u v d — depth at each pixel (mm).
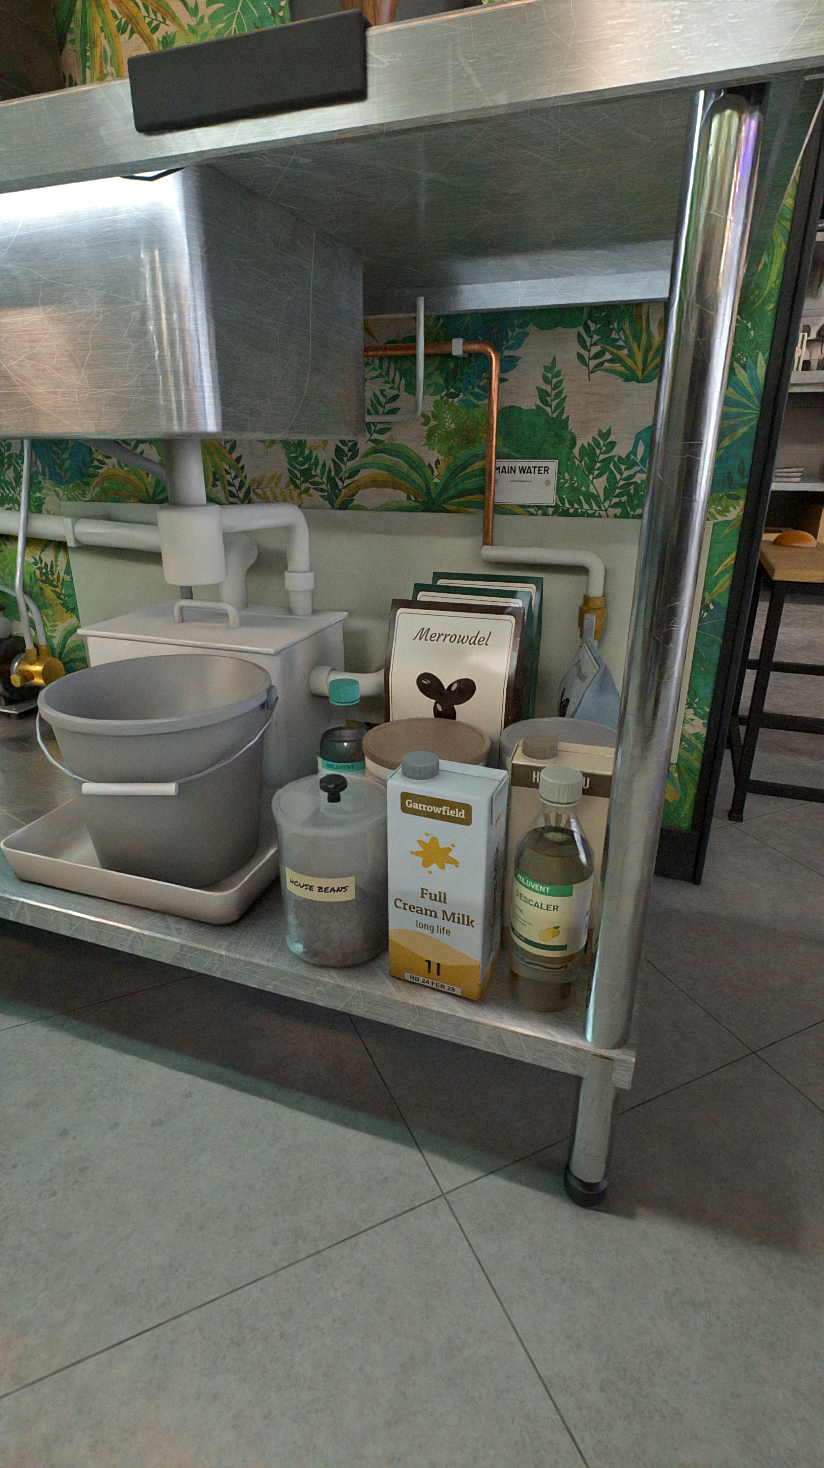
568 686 886
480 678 795
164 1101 763
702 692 1041
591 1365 544
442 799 575
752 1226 641
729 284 387
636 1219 647
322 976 665
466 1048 830
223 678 887
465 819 573
